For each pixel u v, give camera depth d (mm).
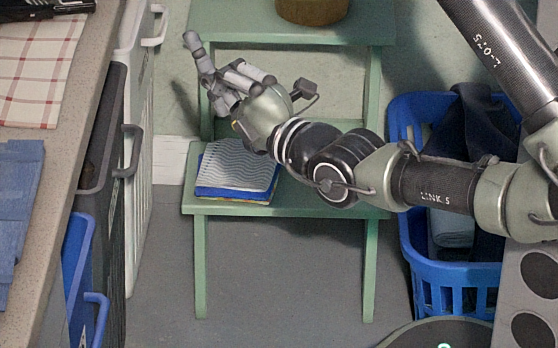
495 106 2756
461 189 1486
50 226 1356
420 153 1536
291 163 1612
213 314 2630
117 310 2367
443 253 2694
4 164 1393
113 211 2207
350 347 2575
